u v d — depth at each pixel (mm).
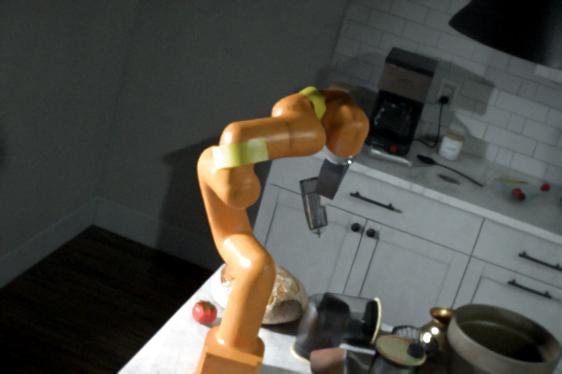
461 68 4008
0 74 3361
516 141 4026
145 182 4566
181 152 4473
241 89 4309
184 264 4559
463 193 3591
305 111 1871
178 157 4484
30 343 3613
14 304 3833
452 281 3631
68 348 3654
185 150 4464
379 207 3632
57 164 4099
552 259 3501
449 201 3525
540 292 3507
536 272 3531
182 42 4325
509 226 3513
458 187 3641
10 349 3539
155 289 4263
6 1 3222
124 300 4103
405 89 3705
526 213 3573
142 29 4361
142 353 2043
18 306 3828
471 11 1672
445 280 3638
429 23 3994
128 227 4639
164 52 4362
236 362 1972
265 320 2256
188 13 4280
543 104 3952
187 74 4360
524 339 2180
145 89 4437
